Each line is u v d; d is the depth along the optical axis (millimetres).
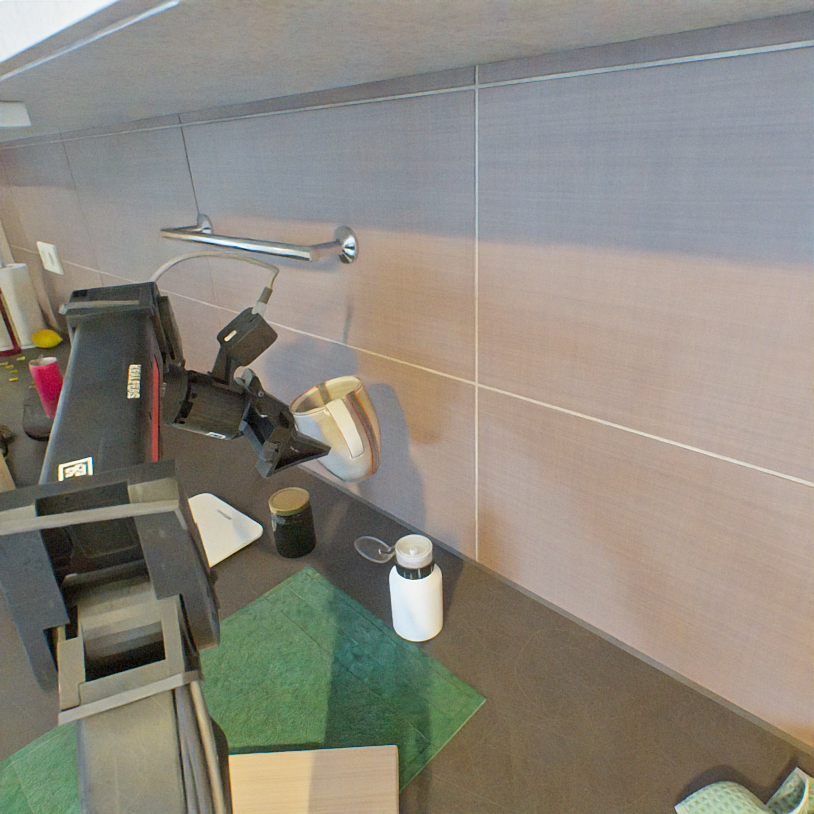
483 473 693
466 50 426
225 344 526
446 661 622
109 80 479
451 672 604
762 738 526
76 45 331
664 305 471
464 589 720
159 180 1030
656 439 518
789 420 434
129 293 445
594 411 553
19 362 1632
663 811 474
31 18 313
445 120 559
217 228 942
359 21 304
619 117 446
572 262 516
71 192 1374
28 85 482
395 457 810
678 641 576
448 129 560
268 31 317
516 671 606
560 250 520
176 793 266
